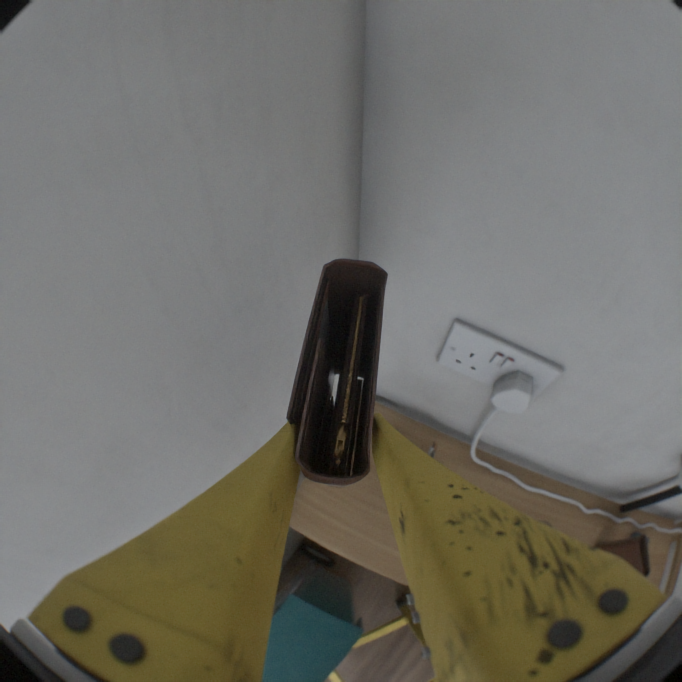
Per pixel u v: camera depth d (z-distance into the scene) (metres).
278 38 0.088
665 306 0.149
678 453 0.215
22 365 0.056
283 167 0.151
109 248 0.082
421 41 0.123
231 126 0.104
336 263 0.130
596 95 0.089
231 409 0.210
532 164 0.157
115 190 0.073
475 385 0.381
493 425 0.431
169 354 0.134
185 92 0.073
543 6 0.057
